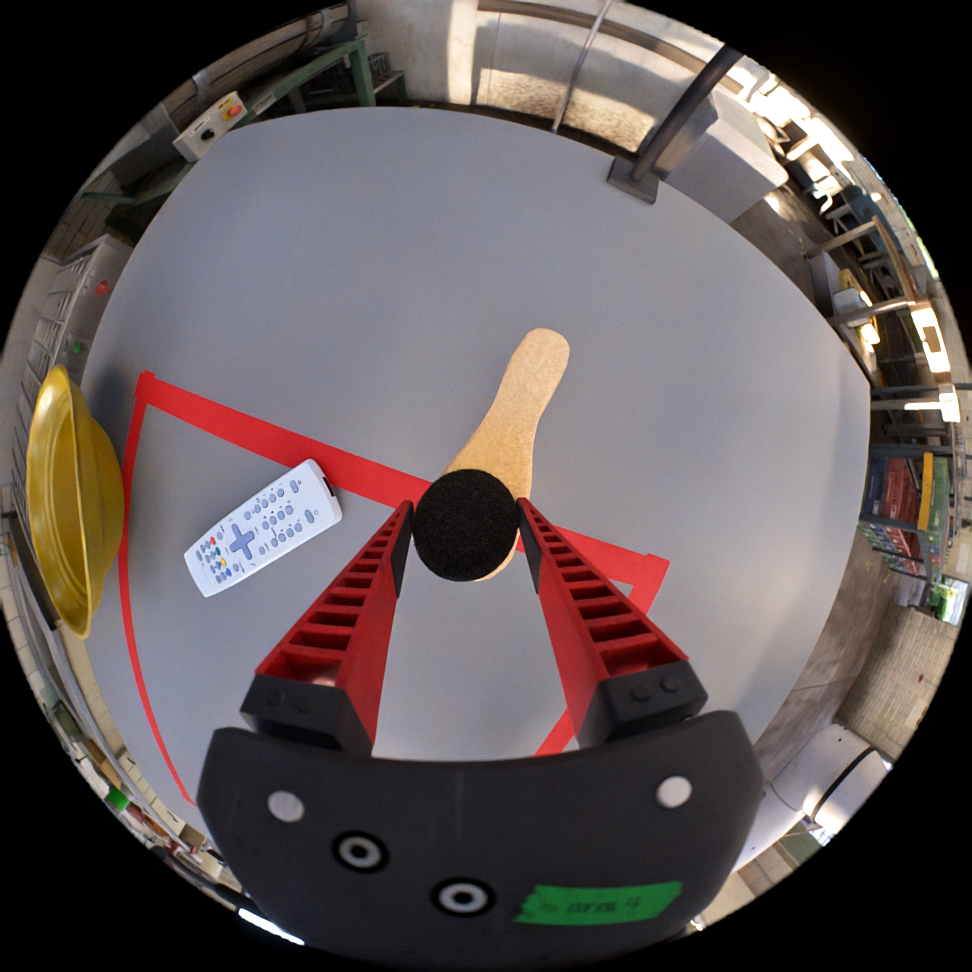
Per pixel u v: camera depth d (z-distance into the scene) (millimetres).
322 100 662
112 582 263
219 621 280
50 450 165
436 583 292
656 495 301
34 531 125
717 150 382
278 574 282
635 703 55
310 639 78
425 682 297
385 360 278
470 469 179
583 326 287
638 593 305
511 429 184
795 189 1139
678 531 305
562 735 312
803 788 136
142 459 262
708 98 291
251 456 274
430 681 298
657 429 297
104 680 262
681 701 53
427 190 268
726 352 298
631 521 300
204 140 256
